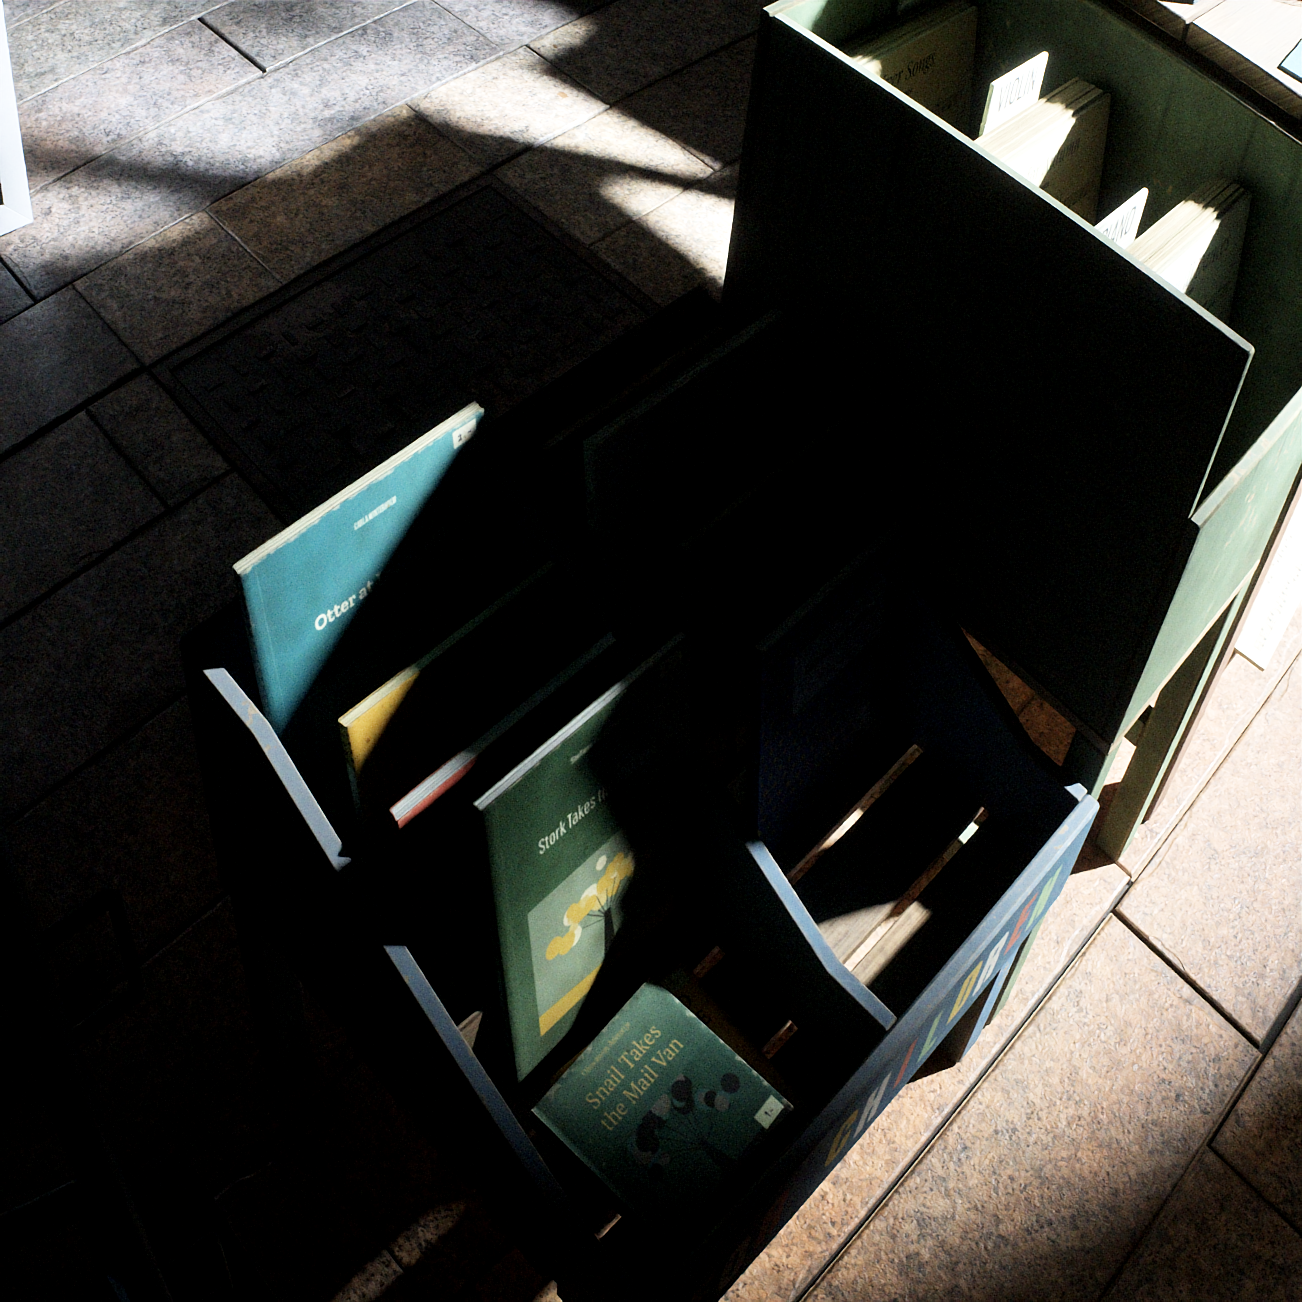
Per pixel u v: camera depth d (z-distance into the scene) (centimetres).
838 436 125.8
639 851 113.7
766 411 128.6
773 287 130.8
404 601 114.9
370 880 114.5
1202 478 106.7
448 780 104.1
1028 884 120.2
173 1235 104.9
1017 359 114.7
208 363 198.5
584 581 116.5
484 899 112.8
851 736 132.8
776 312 125.3
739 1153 108.2
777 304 131.4
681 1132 108.7
